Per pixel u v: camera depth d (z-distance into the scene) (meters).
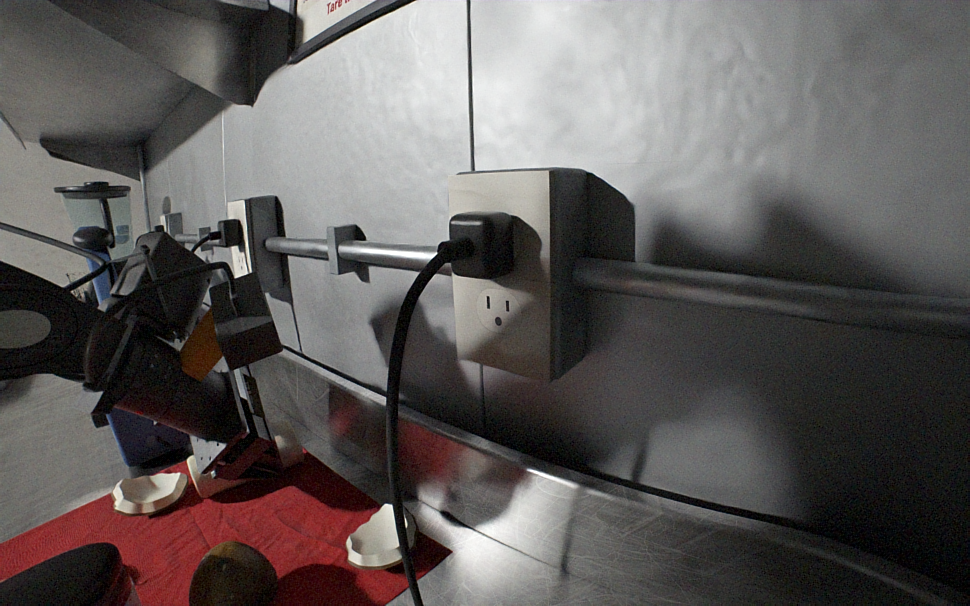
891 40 0.144
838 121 0.162
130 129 0.883
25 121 0.785
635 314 0.254
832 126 0.164
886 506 0.178
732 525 0.206
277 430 0.395
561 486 0.270
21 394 0.538
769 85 0.178
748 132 0.192
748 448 0.224
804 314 0.175
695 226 0.221
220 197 0.627
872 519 0.183
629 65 0.221
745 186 0.200
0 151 0.947
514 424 0.331
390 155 0.349
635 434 0.270
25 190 0.977
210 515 0.316
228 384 0.318
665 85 0.212
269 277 0.494
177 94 0.688
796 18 0.161
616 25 0.218
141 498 0.307
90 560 0.186
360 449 0.417
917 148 0.146
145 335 0.249
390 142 0.346
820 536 0.182
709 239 0.218
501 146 0.284
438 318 0.355
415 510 0.362
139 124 0.851
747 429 0.223
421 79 0.312
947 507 0.165
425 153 0.325
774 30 0.168
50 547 0.278
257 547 0.291
